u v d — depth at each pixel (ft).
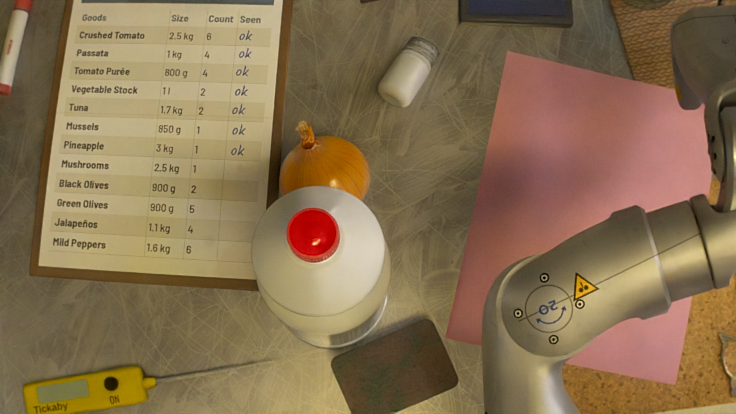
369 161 2.932
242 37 2.999
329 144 2.731
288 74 2.991
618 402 2.770
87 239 2.854
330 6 3.042
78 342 2.802
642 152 2.938
